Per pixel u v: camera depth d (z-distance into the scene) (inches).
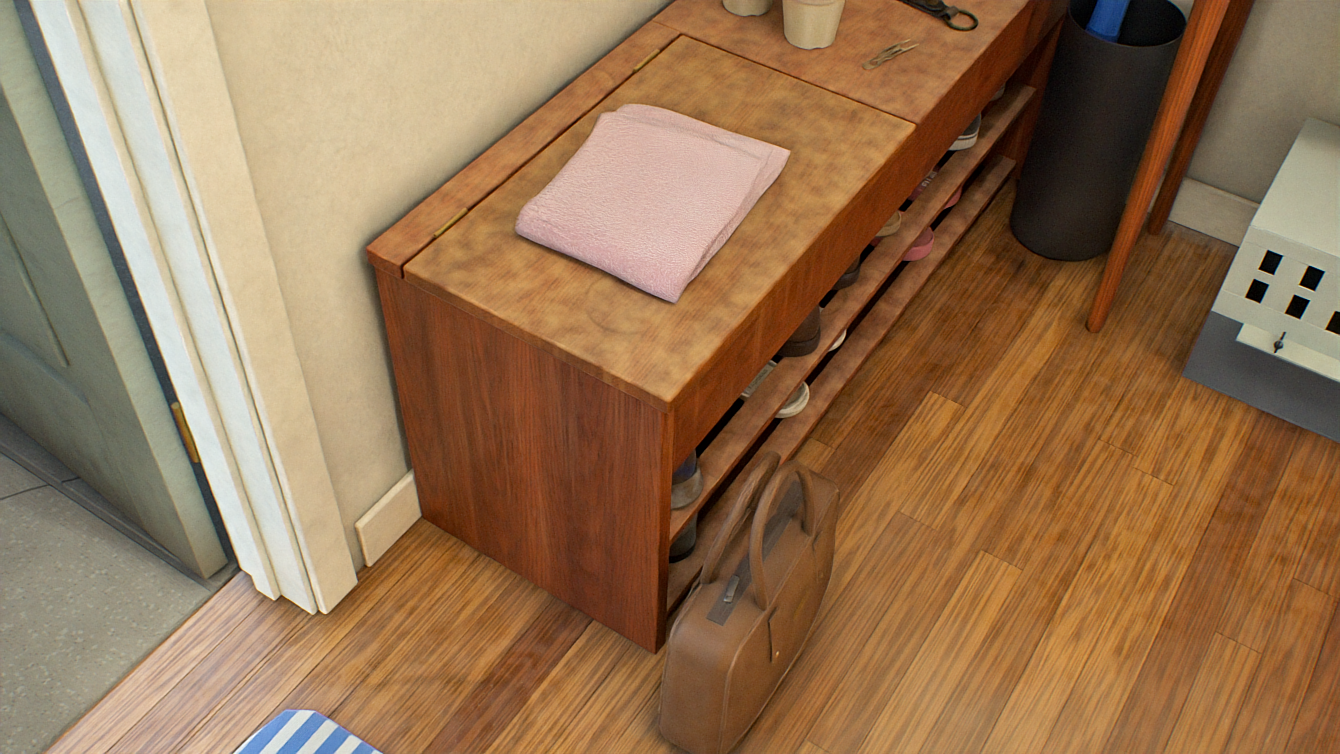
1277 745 58.39
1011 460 69.22
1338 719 59.36
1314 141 70.45
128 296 75.83
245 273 46.81
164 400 54.39
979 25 64.51
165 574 62.95
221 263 45.57
